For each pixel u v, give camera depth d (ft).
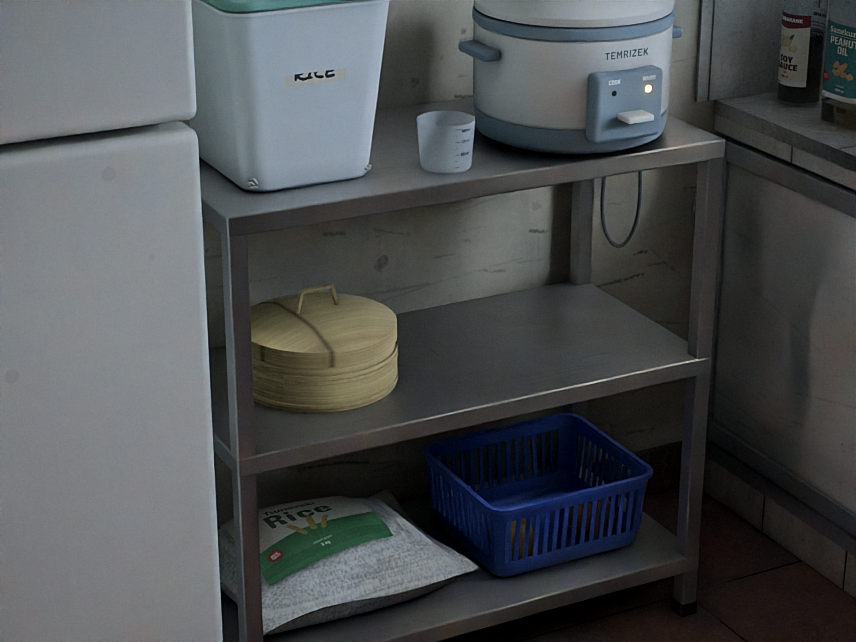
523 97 7.449
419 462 9.106
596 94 7.319
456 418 7.667
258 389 7.714
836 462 8.820
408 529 8.228
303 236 8.368
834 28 8.567
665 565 8.514
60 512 6.129
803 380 8.945
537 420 9.038
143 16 5.677
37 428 5.985
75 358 5.964
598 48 7.314
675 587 8.681
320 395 7.617
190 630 6.532
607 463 8.860
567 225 9.035
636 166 7.657
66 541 6.177
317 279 8.479
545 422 9.063
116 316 5.981
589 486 9.024
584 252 8.977
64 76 5.625
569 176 7.516
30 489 6.049
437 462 8.603
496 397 7.791
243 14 6.746
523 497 9.093
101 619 6.345
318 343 7.584
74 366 5.972
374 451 8.957
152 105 5.790
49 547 6.155
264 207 6.969
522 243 8.946
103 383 6.041
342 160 7.219
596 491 8.355
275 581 7.855
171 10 5.713
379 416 7.613
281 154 7.079
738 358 9.411
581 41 7.300
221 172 7.335
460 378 7.977
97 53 5.649
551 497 9.104
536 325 8.546
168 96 5.805
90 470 6.128
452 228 8.728
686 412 8.330
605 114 7.359
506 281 8.978
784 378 9.082
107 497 6.193
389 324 7.806
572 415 9.092
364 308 7.866
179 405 6.202
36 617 6.223
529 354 8.225
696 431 8.322
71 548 6.195
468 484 9.296
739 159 9.068
